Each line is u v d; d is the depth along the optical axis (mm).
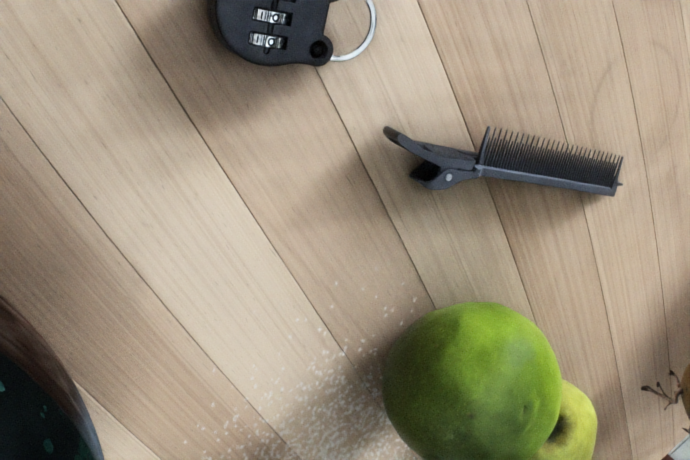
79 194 181
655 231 309
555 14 227
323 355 247
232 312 221
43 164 173
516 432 201
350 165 217
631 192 287
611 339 331
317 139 208
